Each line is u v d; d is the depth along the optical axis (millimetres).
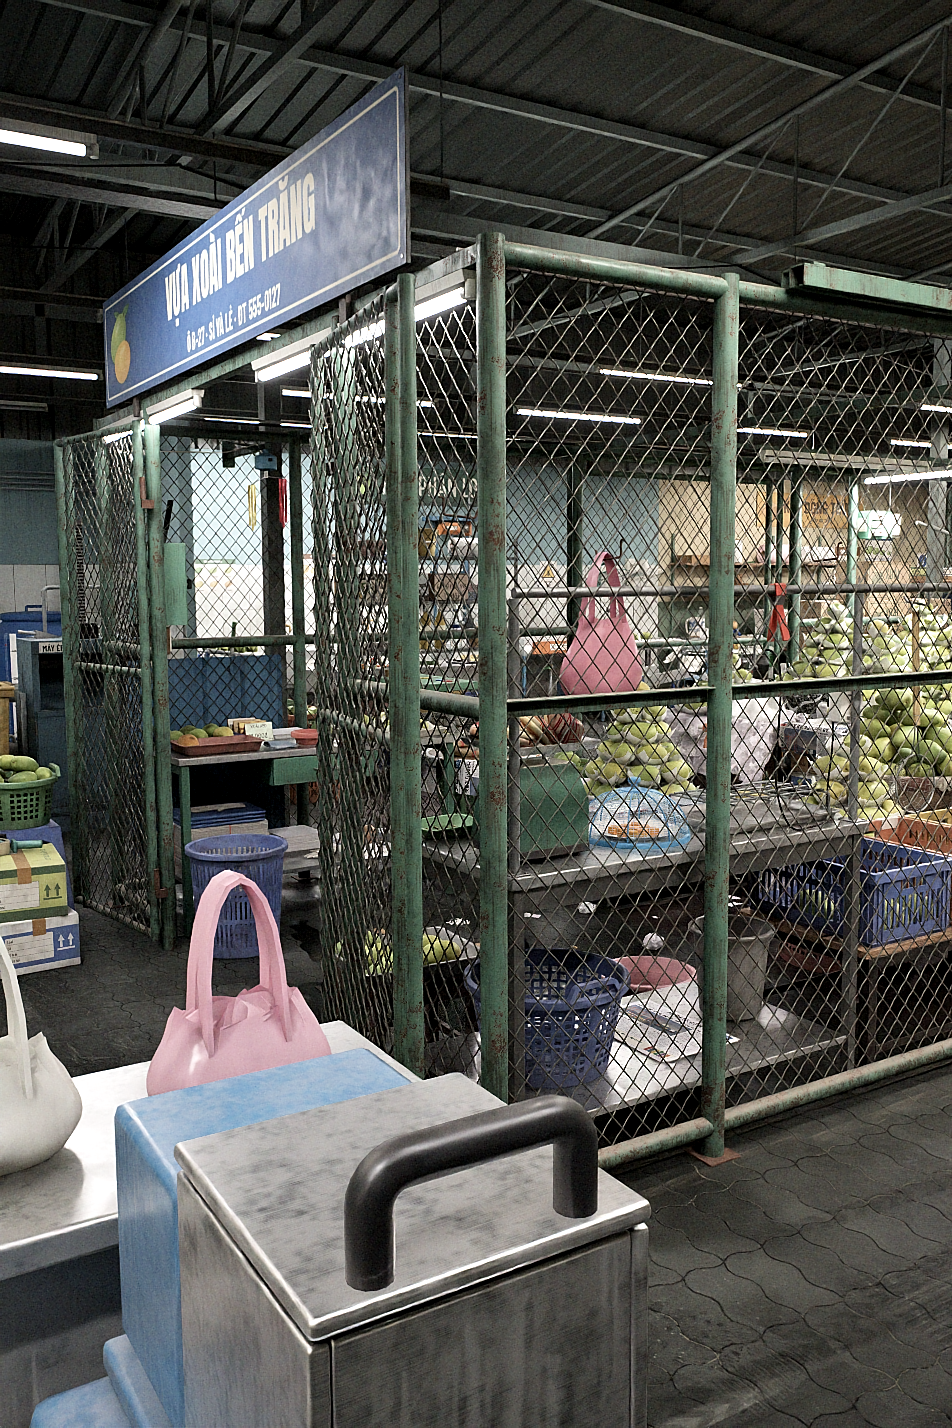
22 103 3391
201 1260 442
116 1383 536
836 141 8761
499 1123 391
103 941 4822
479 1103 500
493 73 7491
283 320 3243
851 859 3286
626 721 5326
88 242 8045
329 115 7905
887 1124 3166
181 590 4669
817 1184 2855
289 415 9711
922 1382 2150
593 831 3018
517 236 7599
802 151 8938
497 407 2447
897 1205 2757
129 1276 540
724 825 2887
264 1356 389
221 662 5541
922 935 3494
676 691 2788
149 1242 506
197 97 7566
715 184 9456
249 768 5237
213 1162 450
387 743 2564
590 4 6835
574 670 2752
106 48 6955
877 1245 2593
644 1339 427
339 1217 411
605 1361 418
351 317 2679
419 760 2453
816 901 3542
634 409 9545
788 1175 2899
